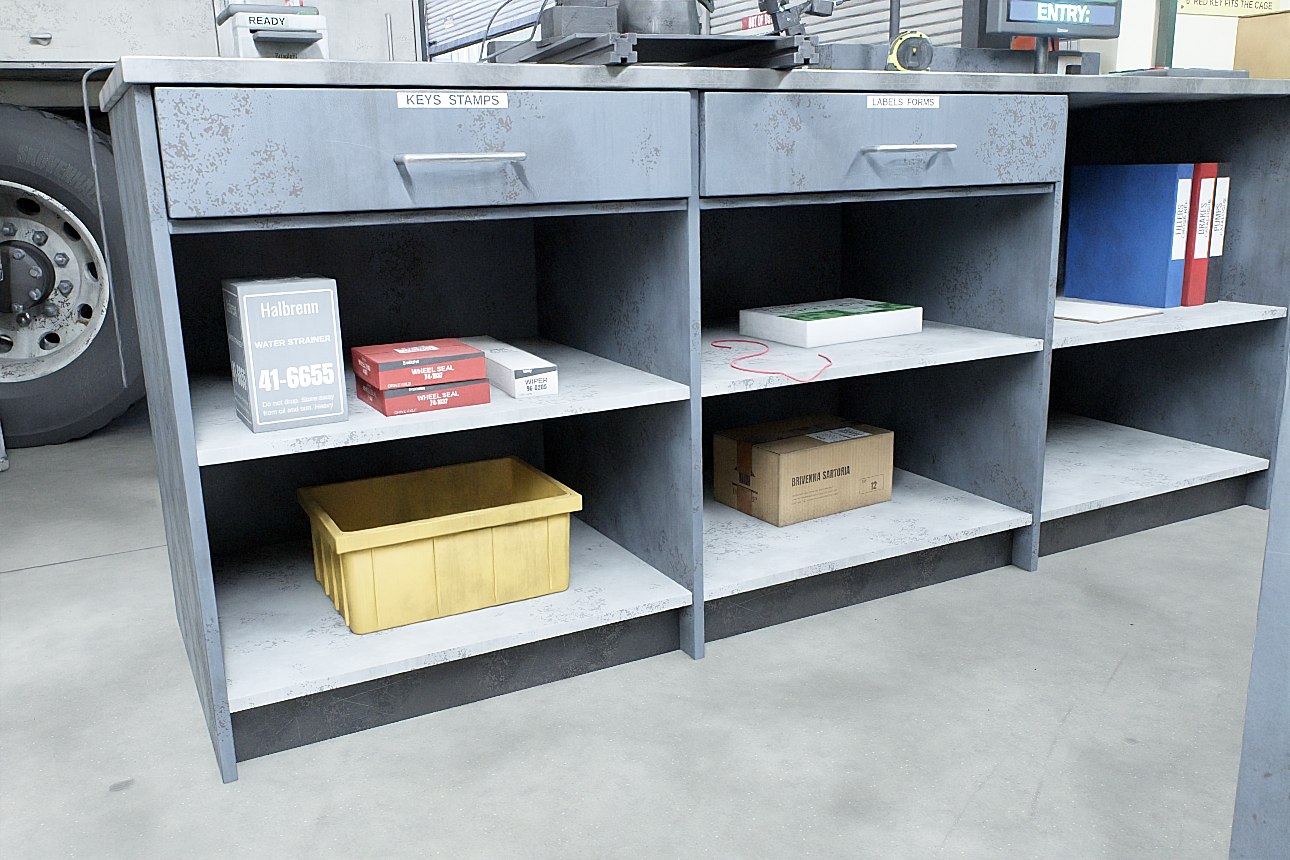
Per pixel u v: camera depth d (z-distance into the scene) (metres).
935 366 2.351
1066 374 2.982
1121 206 2.505
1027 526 2.178
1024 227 2.083
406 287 2.114
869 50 2.441
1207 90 2.116
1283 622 0.542
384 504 1.924
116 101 1.585
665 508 1.857
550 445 2.286
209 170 1.320
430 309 2.146
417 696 1.664
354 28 3.403
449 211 1.490
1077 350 2.939
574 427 2.159
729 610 1.912
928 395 2.383
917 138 1.814
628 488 1.976
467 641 1.647
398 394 1.567
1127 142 2.718
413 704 1.663
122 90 1.377
